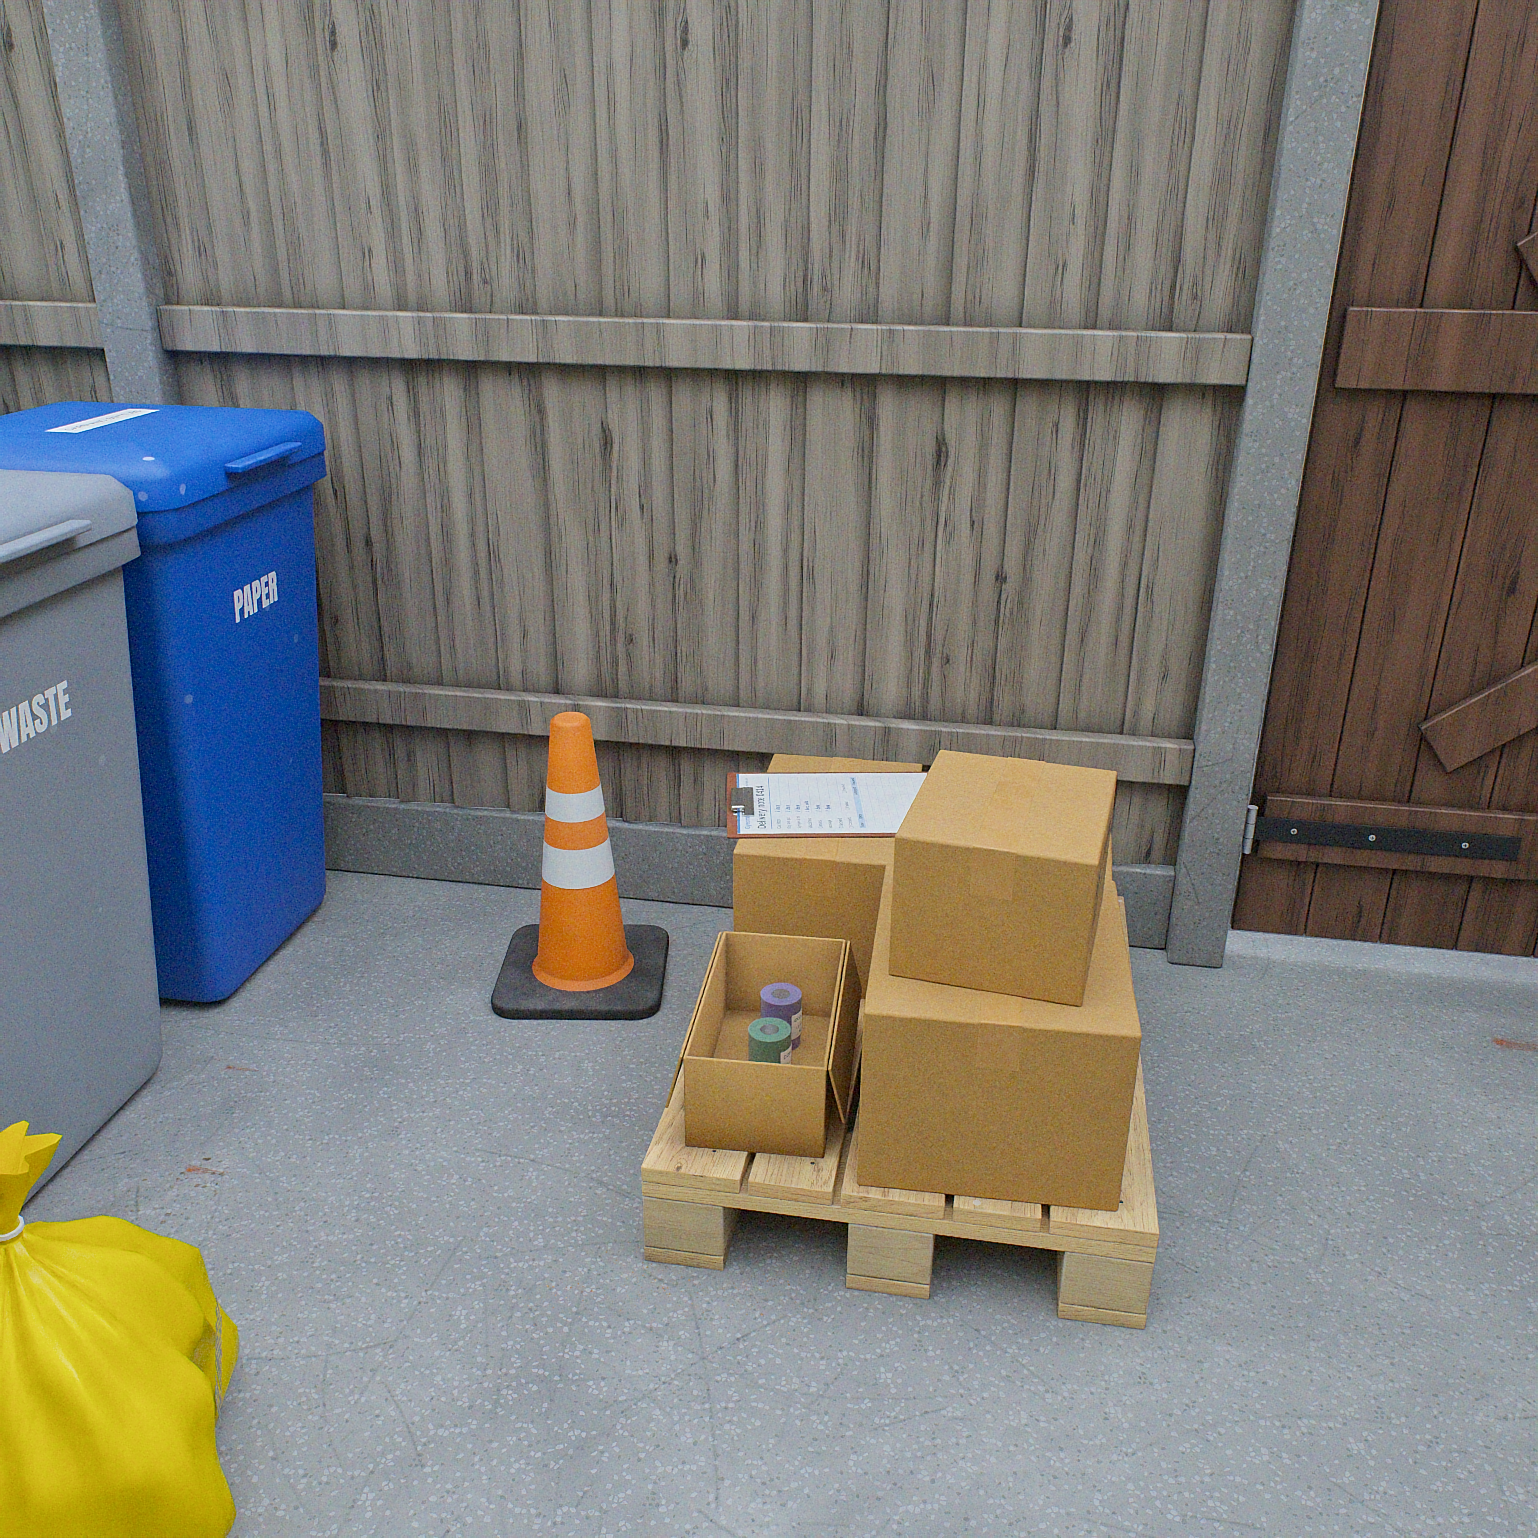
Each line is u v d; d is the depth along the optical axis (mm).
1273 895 2331
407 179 2126
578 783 2135
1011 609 2222
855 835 1972
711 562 2285
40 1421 1197
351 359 2253
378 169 2134
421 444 2288
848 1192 1618
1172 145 1930
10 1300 1228
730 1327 1617
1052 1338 1605
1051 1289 1675
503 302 2177
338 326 2204
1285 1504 1409
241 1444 1465
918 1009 1537
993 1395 1530
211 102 2134
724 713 2350
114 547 1717
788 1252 1729
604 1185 1840
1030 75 1928
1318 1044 2149
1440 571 2079
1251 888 2333
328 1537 1367
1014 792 1633
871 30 1940
